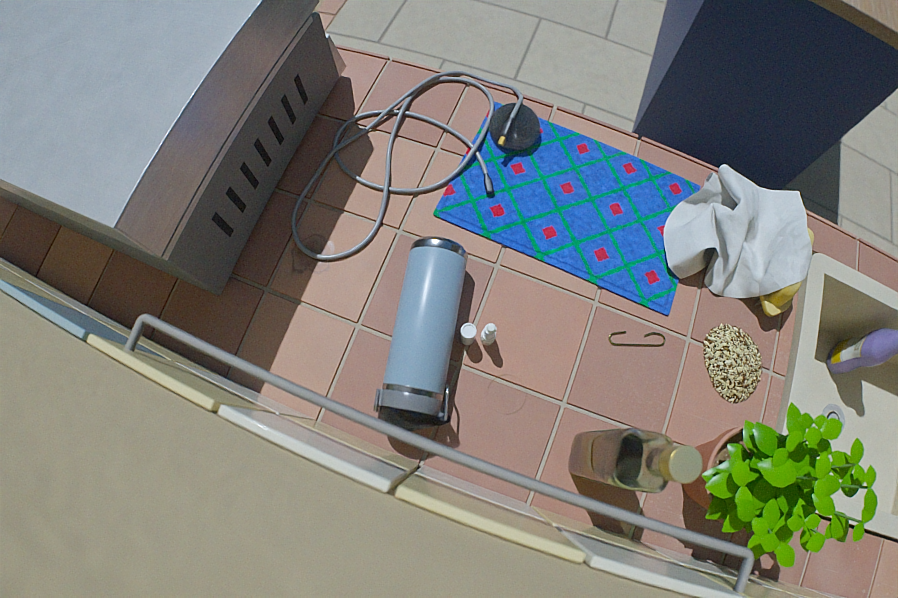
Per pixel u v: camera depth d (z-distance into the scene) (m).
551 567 0.290
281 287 0.707
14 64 0.504
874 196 1.714
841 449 0.787
